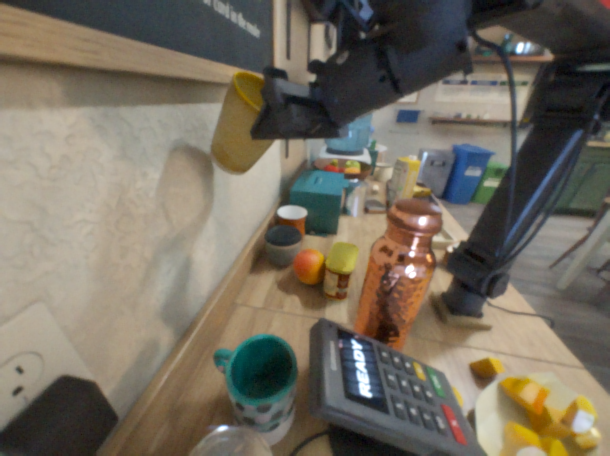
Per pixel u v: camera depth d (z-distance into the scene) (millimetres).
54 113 163
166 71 225
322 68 214
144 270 259
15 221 151
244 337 408
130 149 224
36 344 166
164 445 282
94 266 204
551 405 320
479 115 3158
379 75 182
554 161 310
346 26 207
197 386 338
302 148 1175
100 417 187
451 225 803
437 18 144
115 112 205
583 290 1871
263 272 557
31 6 135
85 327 203
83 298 198
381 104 204
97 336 215
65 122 170
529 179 330
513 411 326
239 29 369
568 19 199
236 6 352
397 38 162
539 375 335
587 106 282
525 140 335
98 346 217
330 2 192
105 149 201
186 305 346
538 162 322
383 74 191
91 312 206
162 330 301
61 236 176
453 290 445
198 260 363
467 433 236
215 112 360
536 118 320
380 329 299
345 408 190
